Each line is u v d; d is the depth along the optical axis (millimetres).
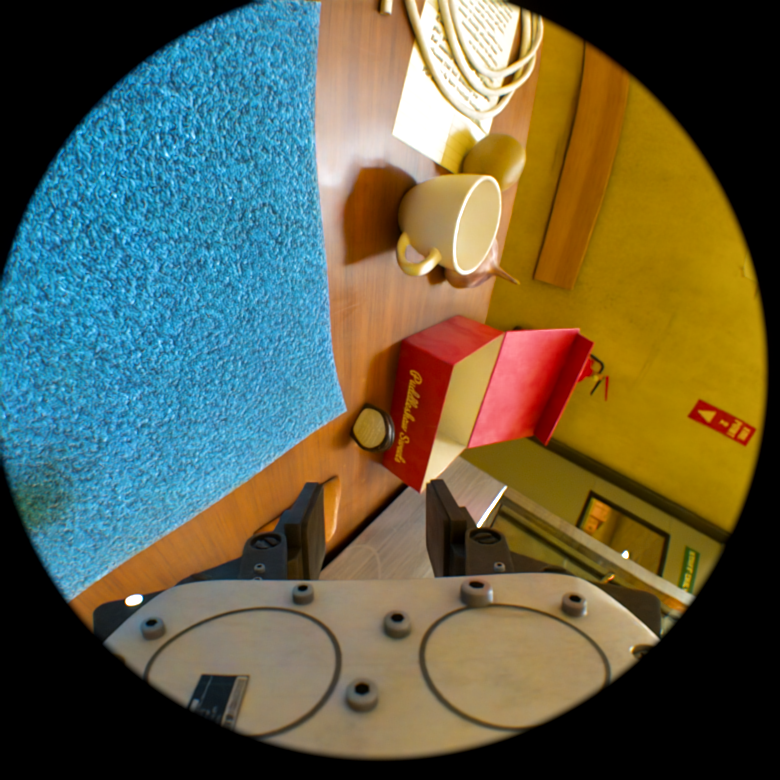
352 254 221
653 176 1085
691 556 1261
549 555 1305
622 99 1017
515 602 58
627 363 1415
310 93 146
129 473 159
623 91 999
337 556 387
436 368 299
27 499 120
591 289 1406
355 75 164
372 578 367
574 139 1196
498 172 244
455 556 98
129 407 147
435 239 211
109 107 93
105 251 115
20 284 96
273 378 210
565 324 1542
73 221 103
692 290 1143
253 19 110
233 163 138
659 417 1397
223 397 187
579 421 1674
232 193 143
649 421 1434
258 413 211
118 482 156
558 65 1117
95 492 148
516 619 53
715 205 969
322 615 55
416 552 396
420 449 348
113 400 140
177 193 126
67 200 97
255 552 90
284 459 258
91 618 170
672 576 1197
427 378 310
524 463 1718
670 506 1458
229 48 112
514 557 94
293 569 96
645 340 1331
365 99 176
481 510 449
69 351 119
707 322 1142
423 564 384
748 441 1138
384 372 317
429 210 207
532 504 459
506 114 289
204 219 139
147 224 123
